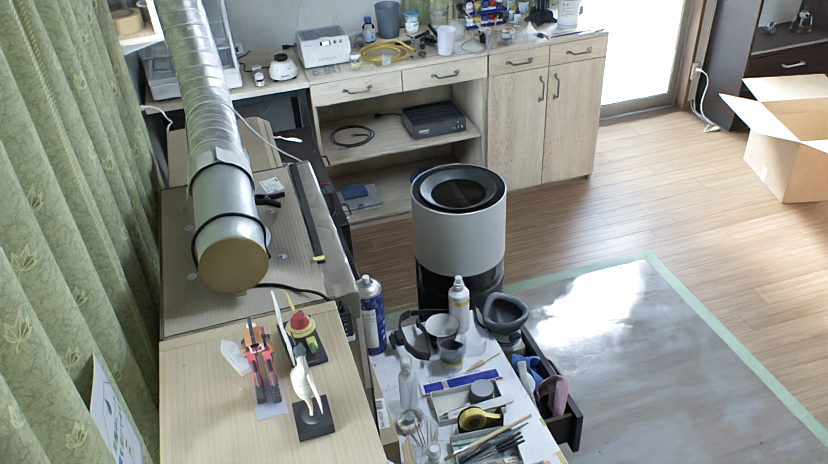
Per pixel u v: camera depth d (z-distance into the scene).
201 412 0.552
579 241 3.117
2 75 0.777
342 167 3.528
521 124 3.189
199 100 1.412
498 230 1.715
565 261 3.005
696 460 2.168
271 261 1.154
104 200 1.163
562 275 2.928
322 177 2.506
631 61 3.925
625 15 3.749
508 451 1.395
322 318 0.635
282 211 1.275
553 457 1.381
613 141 3.849
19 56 0.883
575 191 3.454
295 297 1.076
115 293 1.127
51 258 0.799
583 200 3.385
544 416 1.601
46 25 1.107
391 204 3.317
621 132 3.929
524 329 1.720
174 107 2.660
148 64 2.720
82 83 1.175
